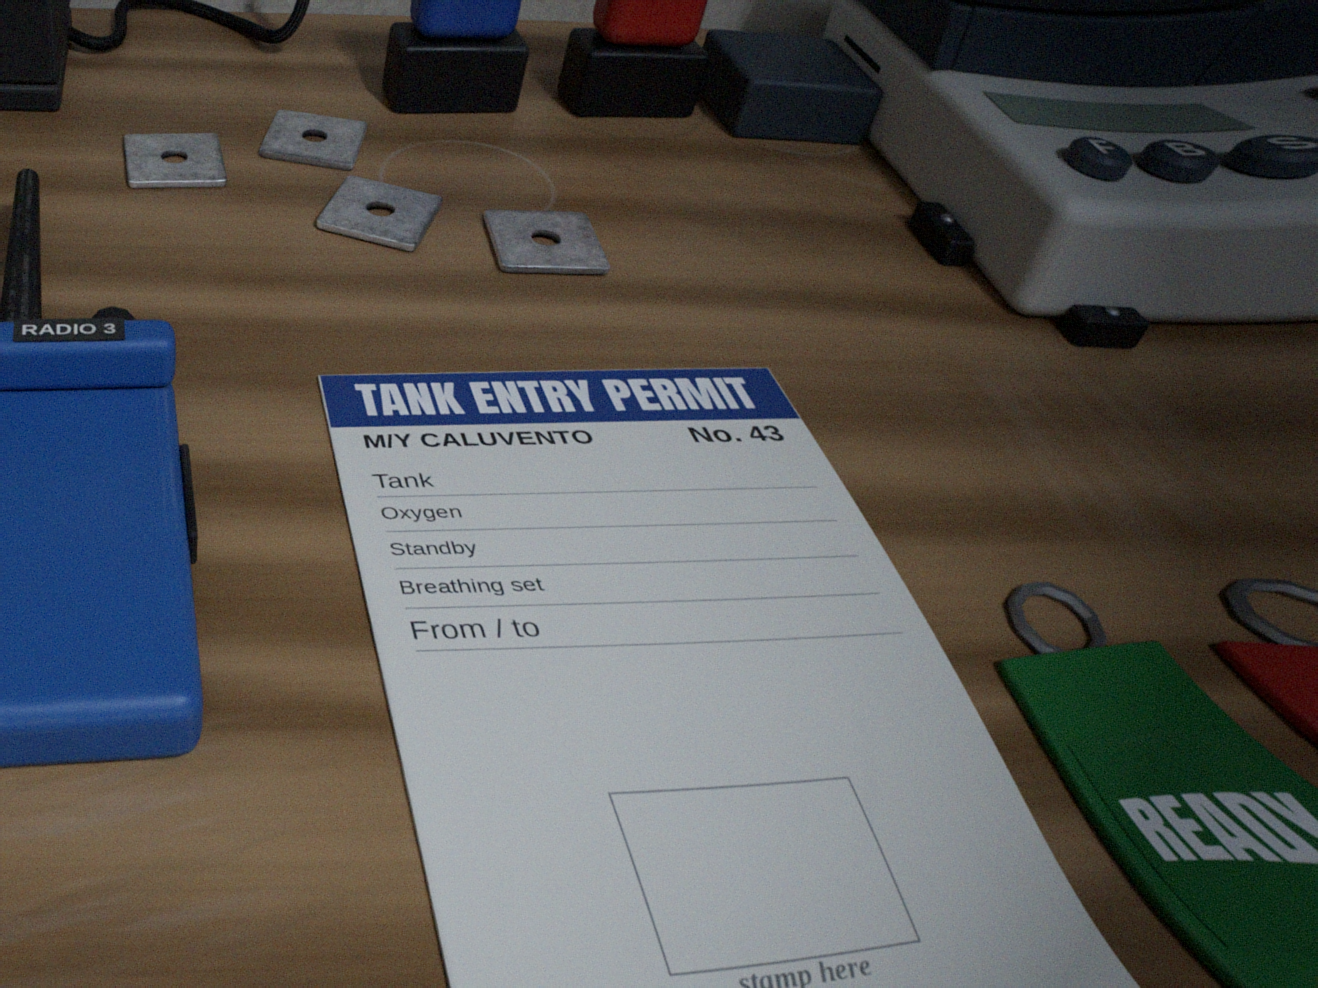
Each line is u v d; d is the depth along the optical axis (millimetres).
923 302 417
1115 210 381
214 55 548
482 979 229
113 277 409
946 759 269
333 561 312
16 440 310
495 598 302
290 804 258
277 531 320
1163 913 238
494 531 320
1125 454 359
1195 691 282
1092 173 392
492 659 287
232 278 411
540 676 284
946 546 324
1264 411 379
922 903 241
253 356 378
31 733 249
